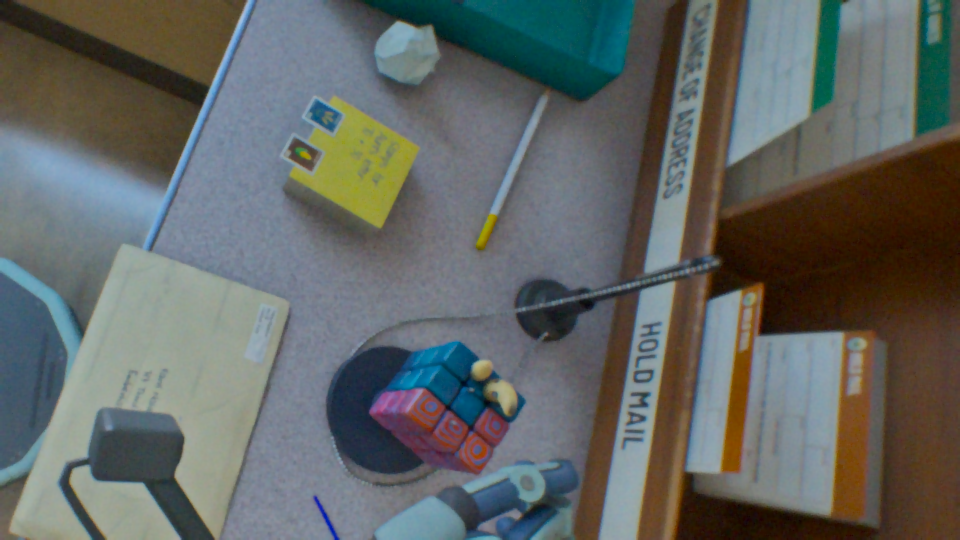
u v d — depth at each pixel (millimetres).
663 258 451
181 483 378
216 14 1143
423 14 480
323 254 438
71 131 1398
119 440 144
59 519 358
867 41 439
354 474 410
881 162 326
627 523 392
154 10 1194
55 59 1425
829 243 405
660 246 459
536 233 485
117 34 1315
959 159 306
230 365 401
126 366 385
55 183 1364
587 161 512
